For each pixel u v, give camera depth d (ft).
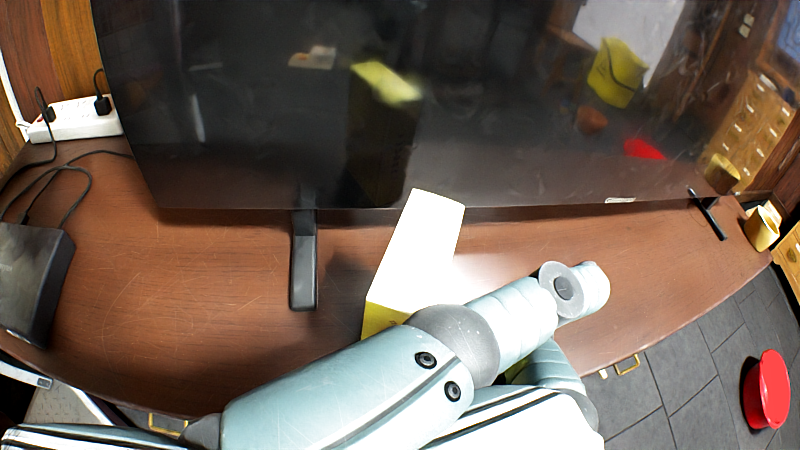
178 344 0.632
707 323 2.881
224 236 0.900
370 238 1.002
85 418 0.959
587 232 1.175
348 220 1.037
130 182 0.953
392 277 0.462
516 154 0.802
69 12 0.866
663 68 0.654
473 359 0.168
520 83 0.649
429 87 0.628
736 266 1.167
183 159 0.635
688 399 2.125
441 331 0.177
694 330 2.802
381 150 0.724
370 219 1.056
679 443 1.749
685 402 2.110
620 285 1.004
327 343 0.742
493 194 0.902
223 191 0.727
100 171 0.948
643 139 0.842
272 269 0.860
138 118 0.531
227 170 0.684
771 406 1.604
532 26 0.555
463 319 0.185
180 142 0.602
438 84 0.626
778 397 1.576
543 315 0.214
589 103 0.713
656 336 0.852
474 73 0.619
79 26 0.953
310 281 0.818
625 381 2.358
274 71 0.544
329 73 0.570
